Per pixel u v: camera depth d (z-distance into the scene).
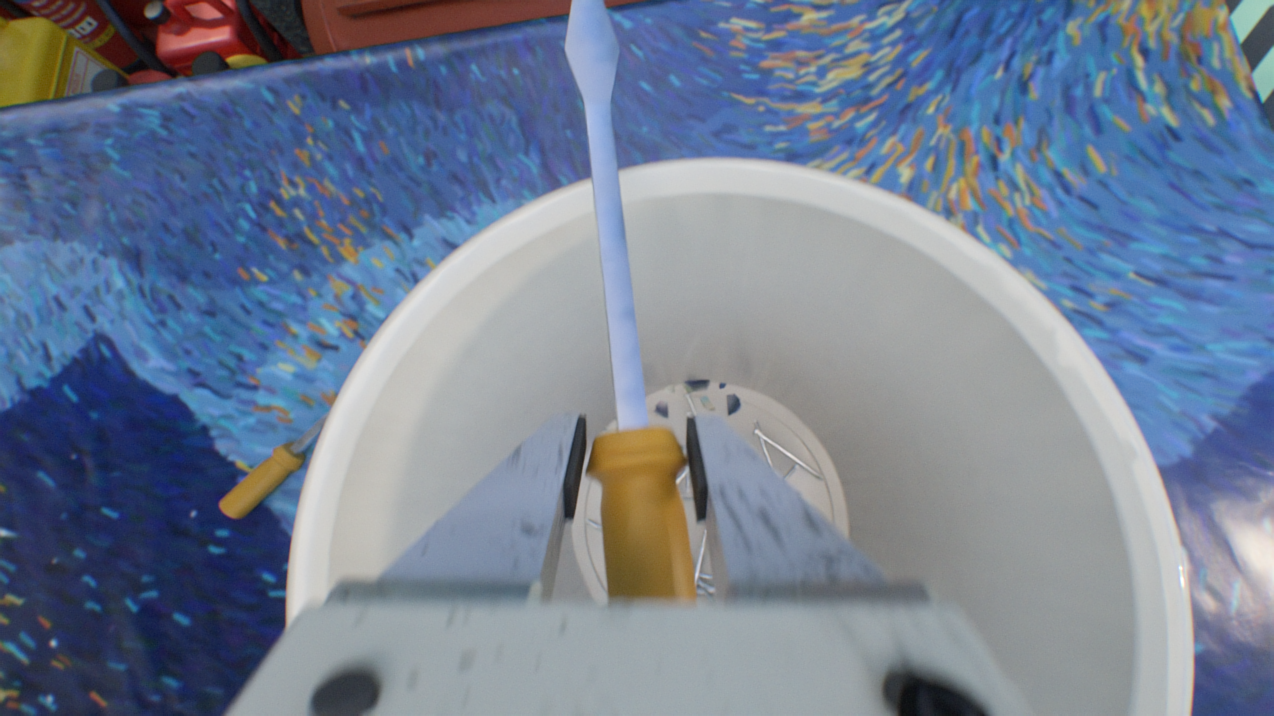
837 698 0.055
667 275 0.265
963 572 0.251
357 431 0.198
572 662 0.058
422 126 0.538
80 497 0.494
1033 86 0.474
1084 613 0.178
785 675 0.057
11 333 0.541
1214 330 0.415
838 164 0.479
